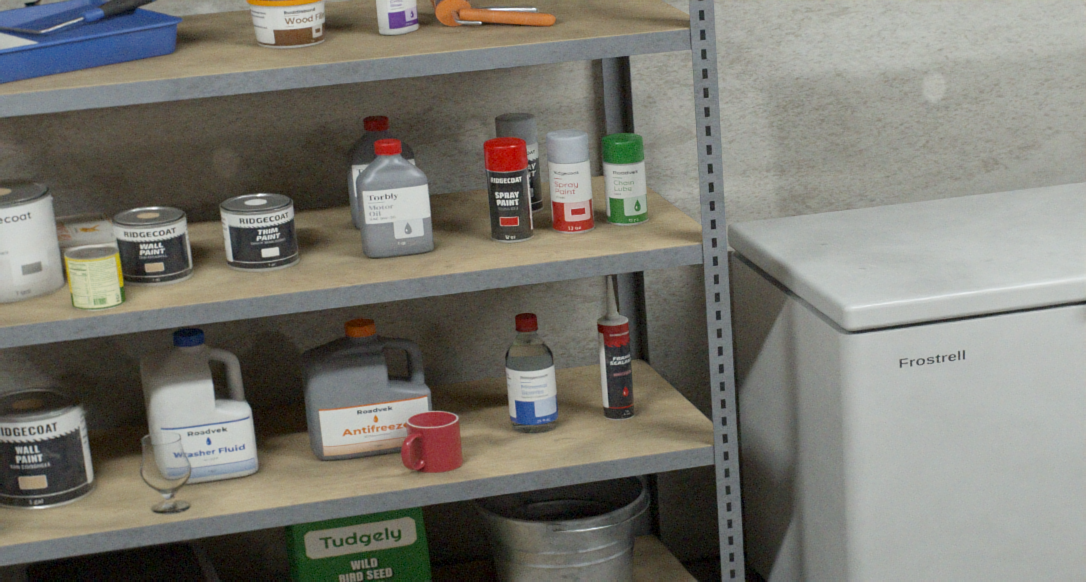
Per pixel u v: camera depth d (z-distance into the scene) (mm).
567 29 4103
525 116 4382
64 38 4022
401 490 4203
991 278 4290
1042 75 4867
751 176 4762
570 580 4493
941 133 4846
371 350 4296
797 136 4762
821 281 4307
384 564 4437
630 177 4295
